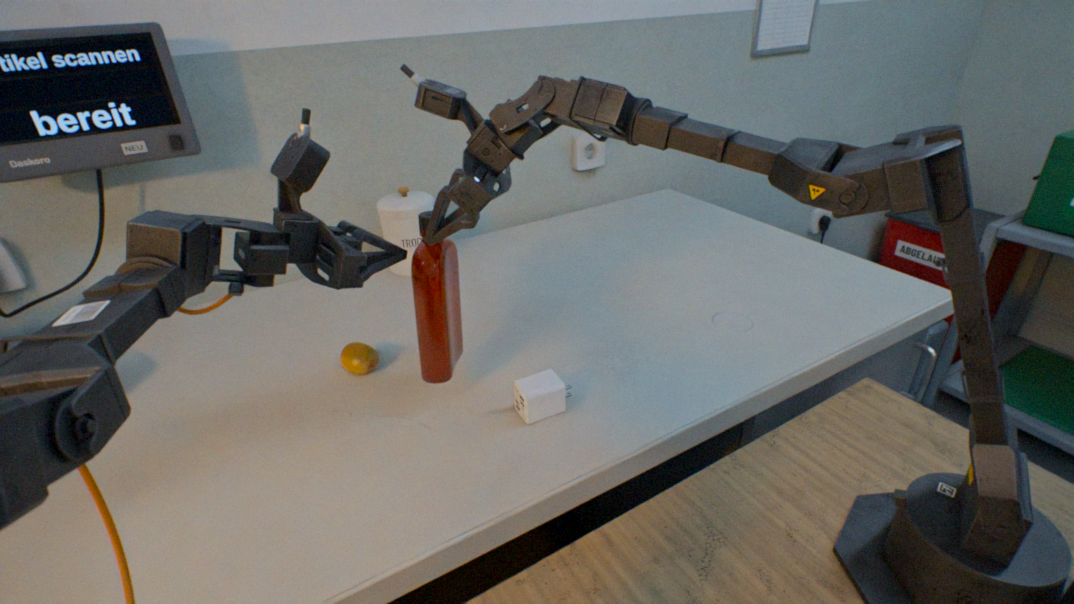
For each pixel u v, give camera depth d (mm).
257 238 503
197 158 955
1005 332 2140
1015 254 1919
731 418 719
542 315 932
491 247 1196
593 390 750
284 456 666
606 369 790
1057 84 1818
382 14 1009
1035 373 1874
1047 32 1805
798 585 548
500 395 750
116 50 771
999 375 461
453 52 1098
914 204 395
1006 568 468
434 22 1059
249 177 1007
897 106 1910
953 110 2094
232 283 503
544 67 1207
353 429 703
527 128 584
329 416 728
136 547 562
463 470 633
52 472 217
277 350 874
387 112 1081
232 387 794
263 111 977
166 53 801
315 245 556
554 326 899
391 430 698
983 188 2077
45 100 755
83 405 232
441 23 1066
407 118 1105
